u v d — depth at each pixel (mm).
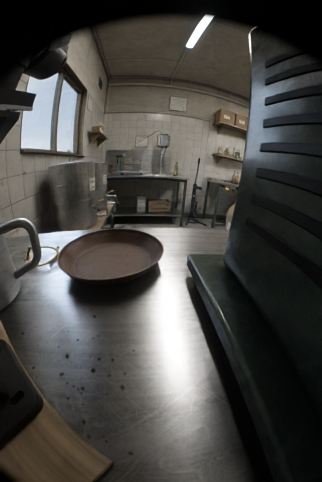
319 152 52
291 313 89
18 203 654
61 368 104
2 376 67
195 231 370
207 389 106
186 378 113
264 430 60
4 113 57
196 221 3279
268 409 67
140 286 200
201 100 2075
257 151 103
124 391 100
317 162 56
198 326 157
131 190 2989
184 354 131
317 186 61
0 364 74
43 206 947
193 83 1818
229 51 734
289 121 62
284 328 94
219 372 118
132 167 2408
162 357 127
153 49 852
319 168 57
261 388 79
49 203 1029
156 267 236
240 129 2307
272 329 108
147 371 116
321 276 67
